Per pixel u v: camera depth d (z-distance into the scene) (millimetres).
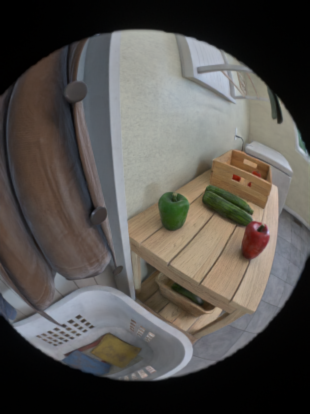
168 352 260
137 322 339
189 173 671
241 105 1075
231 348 442
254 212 474
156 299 662
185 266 330
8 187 88
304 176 1108
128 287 473
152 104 370
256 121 1565
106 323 434
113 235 359
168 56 302
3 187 78
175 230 427
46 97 72
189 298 624
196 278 301
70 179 115
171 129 469
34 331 224
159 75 330
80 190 128
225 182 585
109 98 185
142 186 481
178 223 399
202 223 445
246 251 303
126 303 332
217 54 439
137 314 317
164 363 221
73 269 132
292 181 1421
